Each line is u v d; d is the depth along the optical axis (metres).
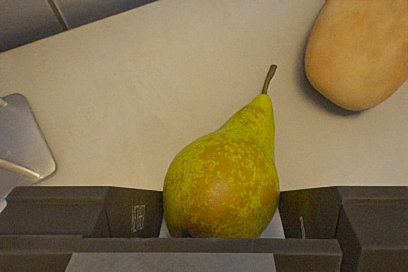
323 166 0.220
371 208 0.087
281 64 0.235
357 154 0.224
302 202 0.129
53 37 0.225
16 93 0.210
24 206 0.091
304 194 0.126
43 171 0.201
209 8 0.240
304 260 0.072
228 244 0.073
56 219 0.087
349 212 0.086
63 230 0.083
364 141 0.226
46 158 0.203
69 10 0.227
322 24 0.204
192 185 0.155
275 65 0.219
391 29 0.193
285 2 0.246
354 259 0.081
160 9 0.237
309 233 0.120
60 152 0.208
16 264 0.075
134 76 0.224
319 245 0.073
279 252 0.071
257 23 0.241
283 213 0.169
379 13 0.193
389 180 0.222
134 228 0.120
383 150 0.226
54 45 0.224
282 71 0.233
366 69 0.191
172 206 0.159
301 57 0.237
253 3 0.244
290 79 0.233
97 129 0.213
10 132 0.204
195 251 0.072
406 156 0.226
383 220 0.084
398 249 0.076
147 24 0.233
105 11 0.243
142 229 0.134
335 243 0.073
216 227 0.152
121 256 0.071
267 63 0.234
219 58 0.232
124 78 0.223
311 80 0.204
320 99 0.231
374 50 0.192
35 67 0.219
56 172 0.205
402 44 0.190
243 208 0.154
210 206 0.151
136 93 0.221
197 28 0.236
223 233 0.154
